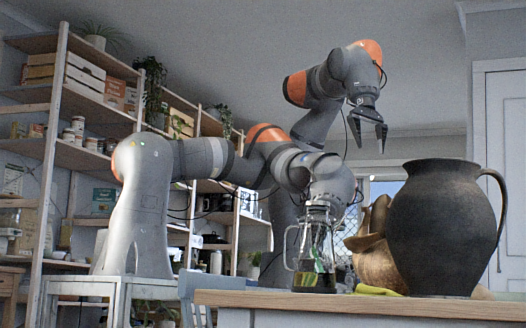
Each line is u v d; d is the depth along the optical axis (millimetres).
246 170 2293
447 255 1319
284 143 2236
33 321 3751
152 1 4191
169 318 5206
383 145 2127
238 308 1408
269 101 6109
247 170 2295
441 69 5102
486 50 3923
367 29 4447
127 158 2073
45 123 4668
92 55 4465
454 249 1316
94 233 5128
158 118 5079
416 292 1368
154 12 4349
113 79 4750
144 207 2051
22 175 4436
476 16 3985
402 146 6866
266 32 4577
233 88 5793
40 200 3870
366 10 4167
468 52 3959
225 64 5225
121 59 5229
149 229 2051
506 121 3805
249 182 2312
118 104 4760
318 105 2561
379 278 1855
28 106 4058
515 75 3838
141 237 2033
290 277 2553
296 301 1327
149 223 2055
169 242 5554
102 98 4465
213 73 5442
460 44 4616
